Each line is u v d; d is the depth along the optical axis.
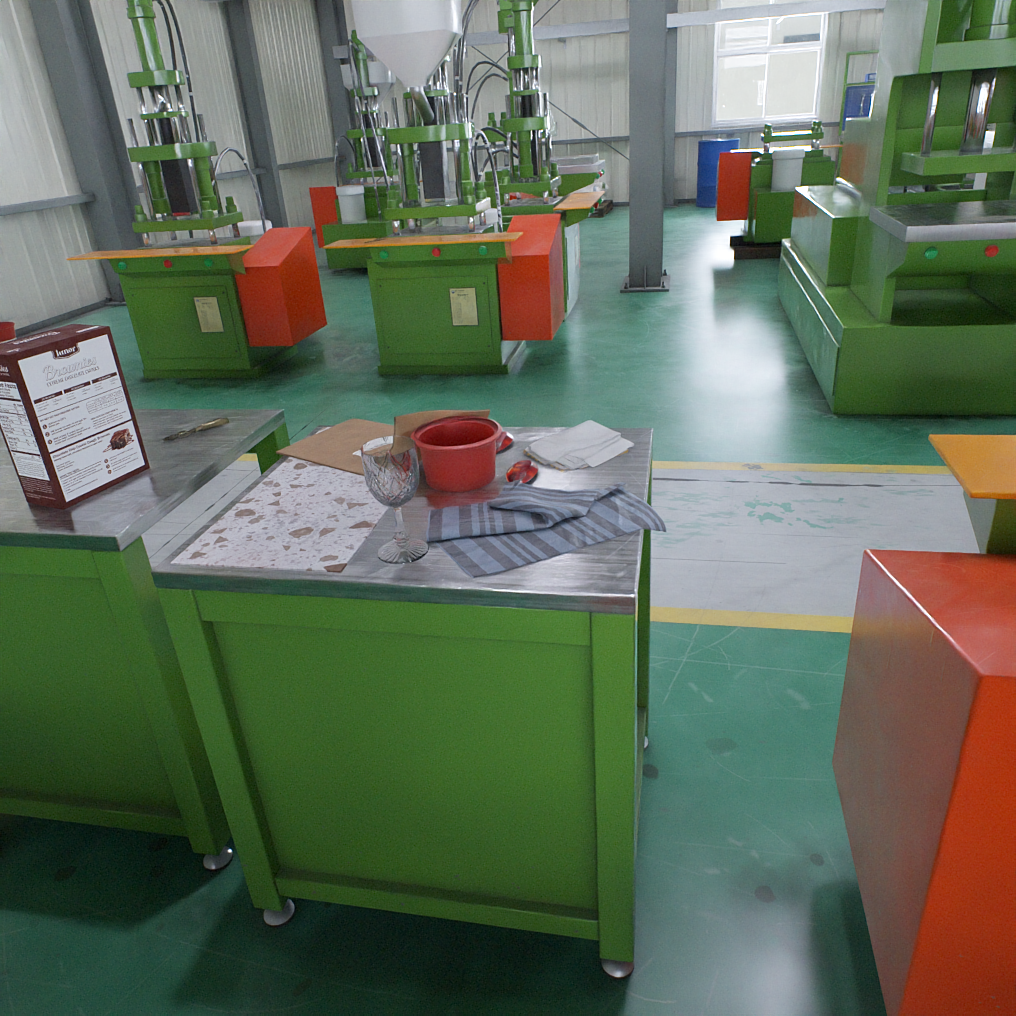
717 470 3.304
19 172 6.612
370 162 8.127
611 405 4.115
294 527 1.284
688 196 12.249
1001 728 0.839
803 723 1.941
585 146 12.224
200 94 9.028
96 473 1.462
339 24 12.098
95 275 7.502
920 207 3.622
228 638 1.258
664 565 2.650
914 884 1.013
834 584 2.480
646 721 1.841
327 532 1.260
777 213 7.293
